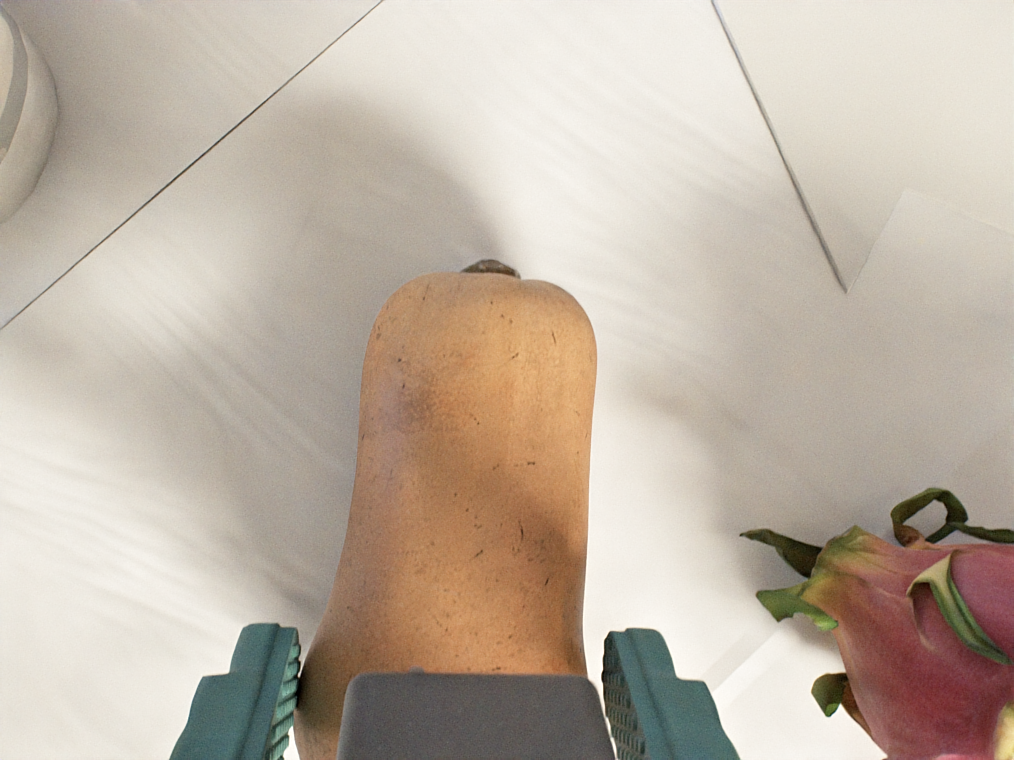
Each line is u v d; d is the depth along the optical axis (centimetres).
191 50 31.6
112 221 30.7
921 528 31.5
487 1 32.2
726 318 31.8
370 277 31.3
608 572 30.8
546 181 31.9
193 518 30.3
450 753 15.2
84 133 31.1
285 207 31.3
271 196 31.3
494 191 31.7
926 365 32.0
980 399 32.0
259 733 21.8
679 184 32.1
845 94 32.5
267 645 25.1
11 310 30.3
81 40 31.4
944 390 32.0
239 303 31.0
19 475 30.1
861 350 31.9
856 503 31.5
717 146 32.3
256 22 31.7
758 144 32.4
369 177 31.5
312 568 30.3
